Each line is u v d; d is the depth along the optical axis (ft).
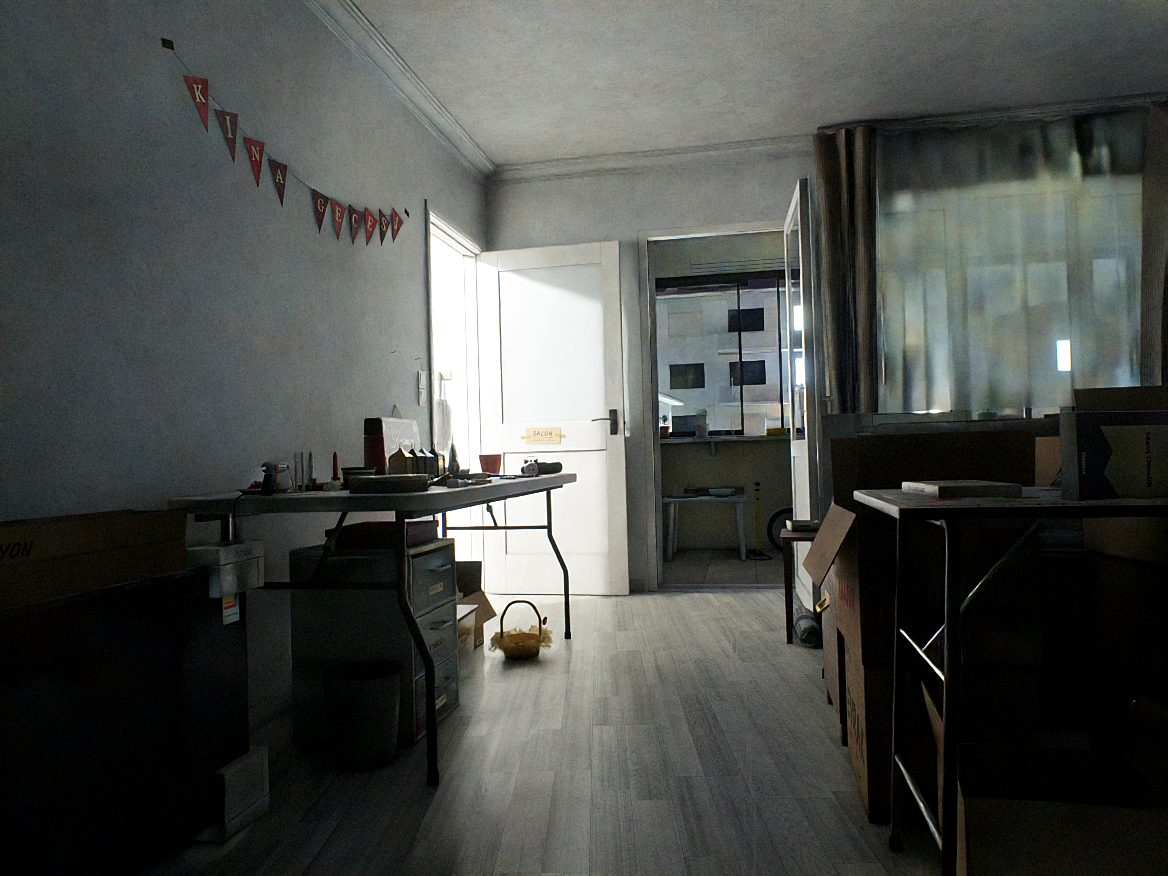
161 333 7.077
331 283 10.063
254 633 8.273
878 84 12.853
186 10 7.535
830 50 11.708
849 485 7.060
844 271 14.352
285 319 9.018
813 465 12.382
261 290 8.581
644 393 15.710
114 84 6.628
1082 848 4.146
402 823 5.986
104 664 4.853
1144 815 4.154
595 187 15.918
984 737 5.619
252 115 8.519
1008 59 12.139
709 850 5.450
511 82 12.423
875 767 5.768
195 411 7.485
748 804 6.139
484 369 15.893
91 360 6.304
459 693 9.250
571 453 15.530
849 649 6.677
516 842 5.641
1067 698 6.893
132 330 6.740
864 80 12.699
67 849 4.551
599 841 5.620
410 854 5.513
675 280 22.321
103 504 6.378
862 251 14.136
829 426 15.030
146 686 5.185
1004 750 5.092
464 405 16.397
